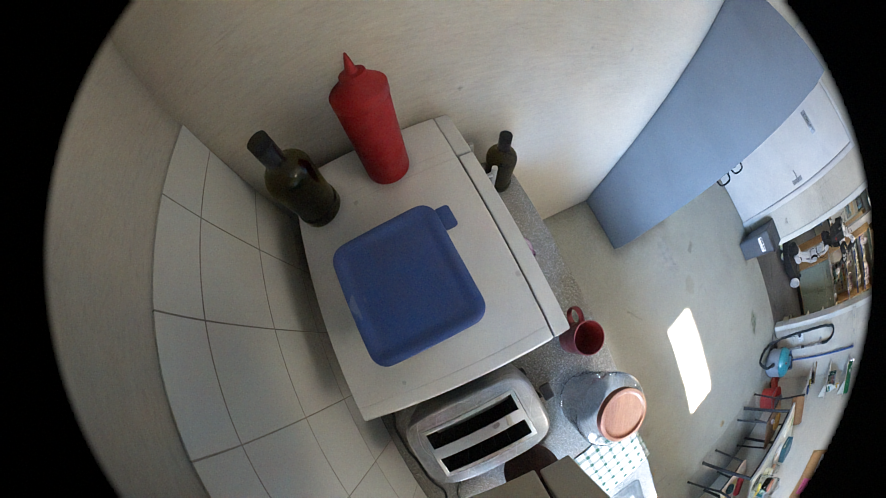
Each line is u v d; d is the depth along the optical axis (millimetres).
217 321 223
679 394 1299
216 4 94
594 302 1528
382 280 318
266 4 148
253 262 353
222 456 127
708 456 1058
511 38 374
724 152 587
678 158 844
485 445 422
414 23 289
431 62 376
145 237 133
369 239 331
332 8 209
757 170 1267
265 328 322
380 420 550
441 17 294
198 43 123
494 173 501
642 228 1280
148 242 137
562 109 650
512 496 86
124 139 82
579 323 539
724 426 1126
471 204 420
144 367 90
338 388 453
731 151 550
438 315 305
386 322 303
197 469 85
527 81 502
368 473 360
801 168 645
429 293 313
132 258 108
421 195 427
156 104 132
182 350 148
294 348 377
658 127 872
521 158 833
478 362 352
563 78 524
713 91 496
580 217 1694
